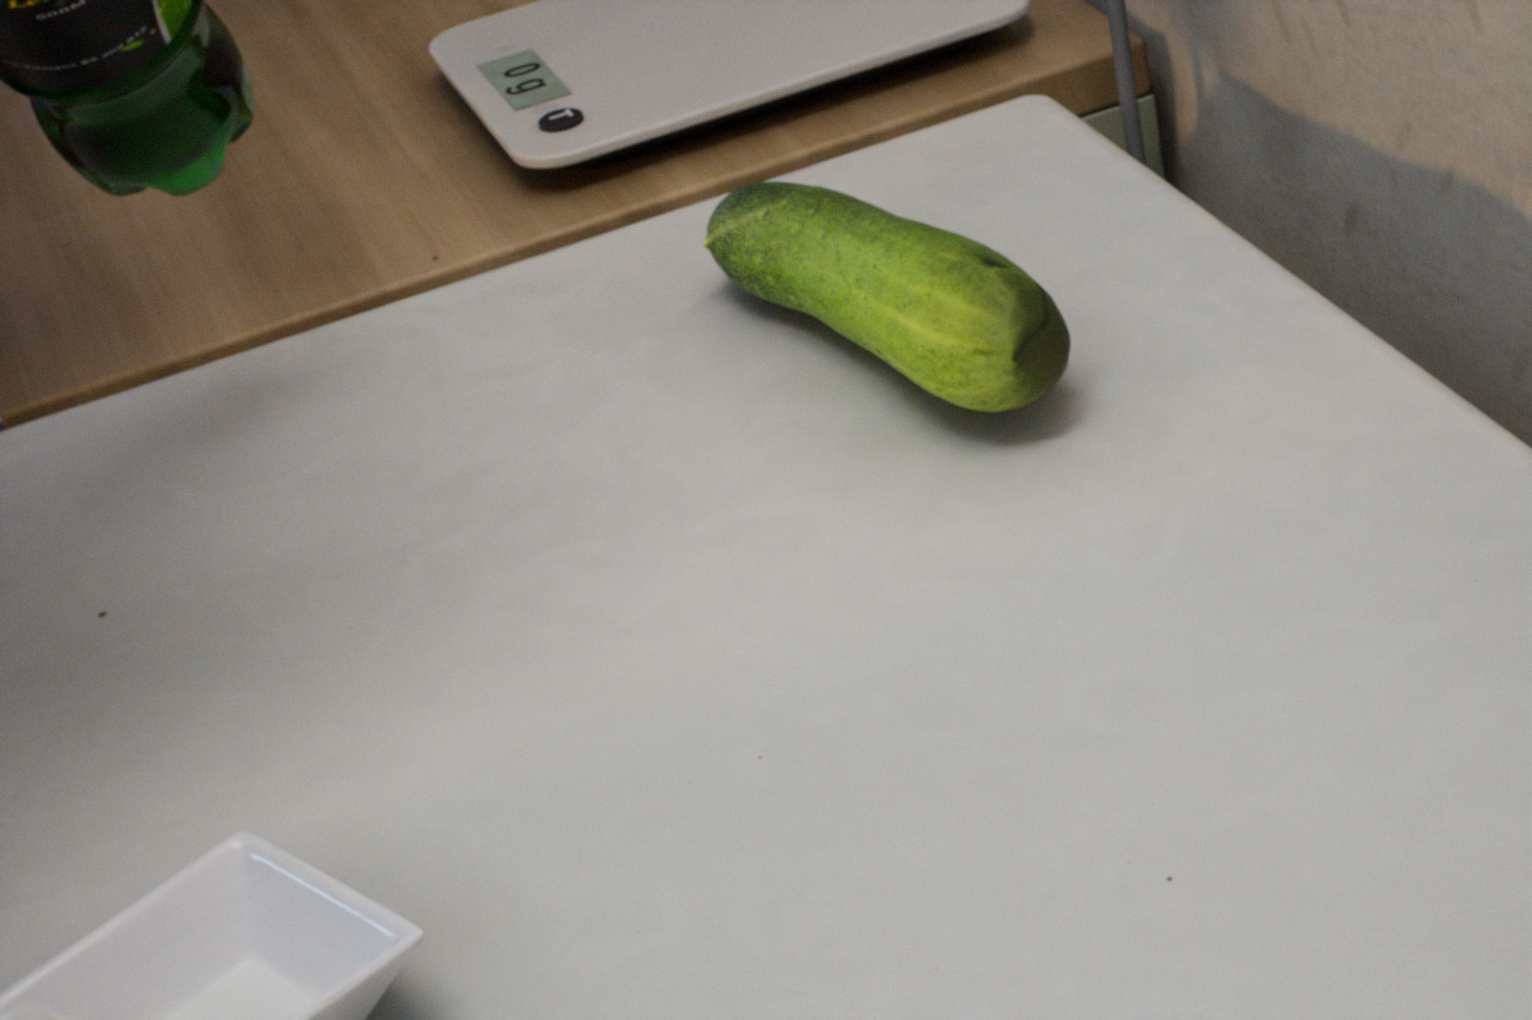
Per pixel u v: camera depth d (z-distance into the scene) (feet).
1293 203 3.347
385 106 3.734
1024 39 3.564
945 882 2.031
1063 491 2.462
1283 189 3.359
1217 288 2.734
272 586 2.549
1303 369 2.573
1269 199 3.408
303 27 4.050
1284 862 1.987
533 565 2.505
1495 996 1.837
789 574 2.421
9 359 3.253
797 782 2.163
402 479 2.680
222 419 2.851
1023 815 2.082
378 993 1.960
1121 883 1.997
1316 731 2.109
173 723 2.382
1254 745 2.107
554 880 2.109
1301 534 2.341
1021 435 2.556
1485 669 2.140
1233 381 2.576
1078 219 2.914
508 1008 1.992
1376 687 2.144
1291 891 1.959
